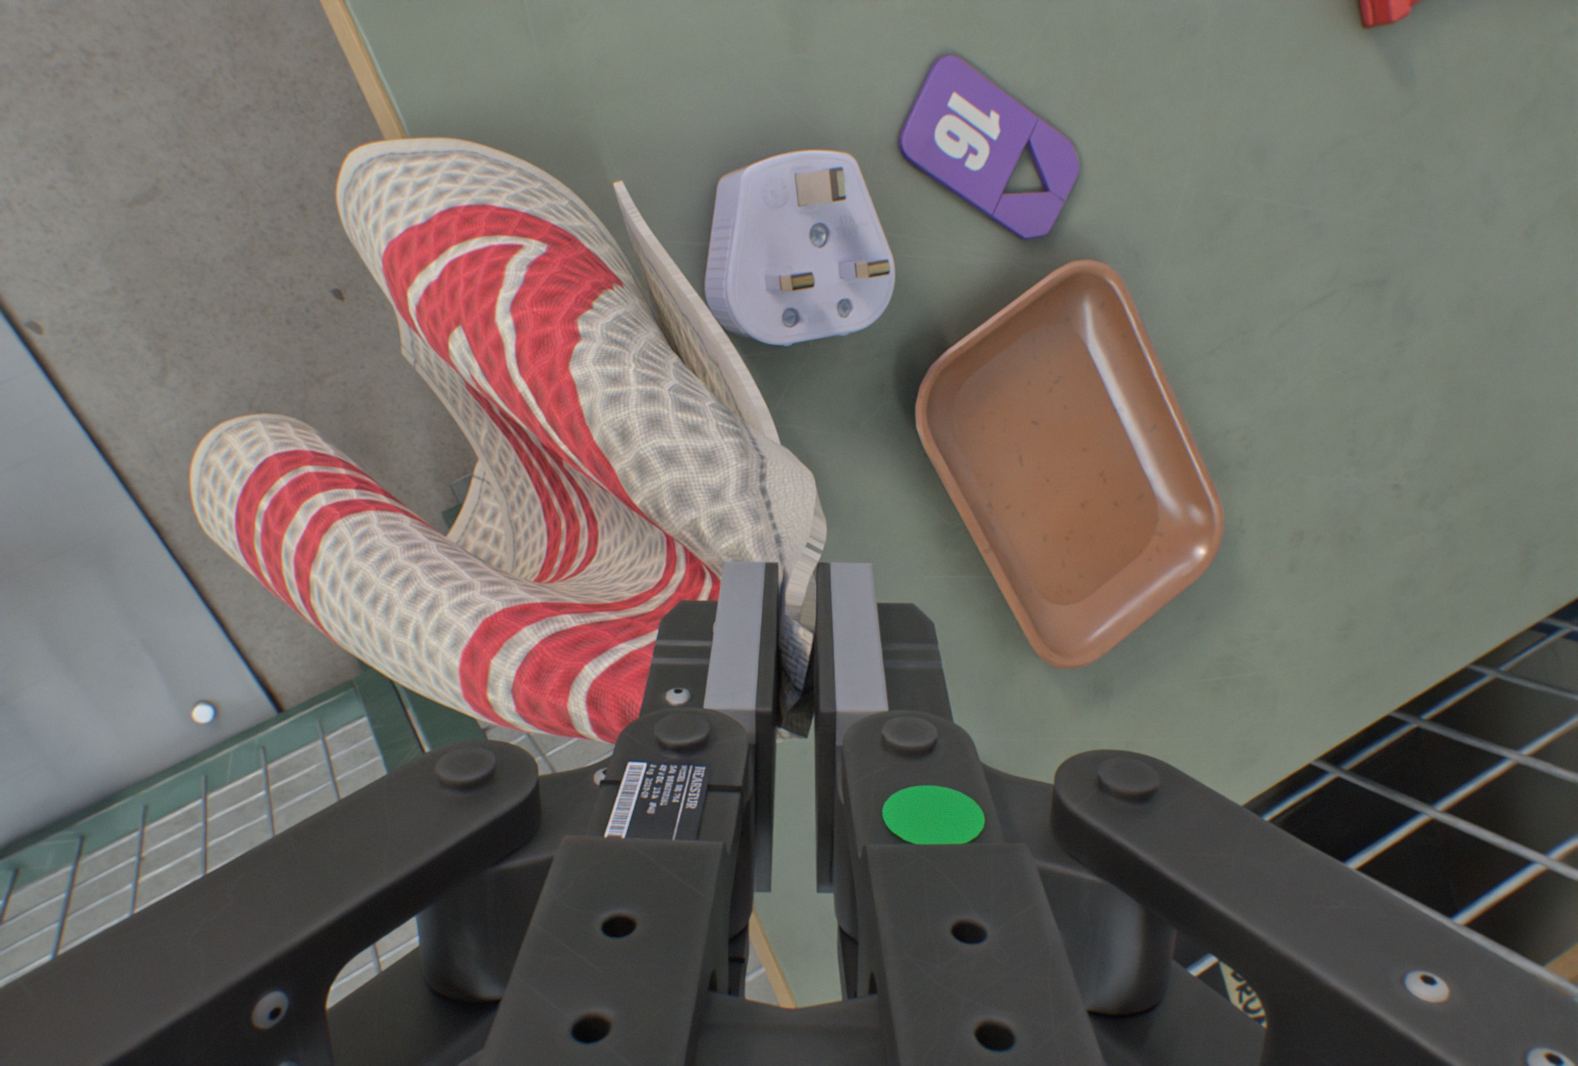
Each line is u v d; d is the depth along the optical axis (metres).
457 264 0.251
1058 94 0.396
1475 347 0.486
